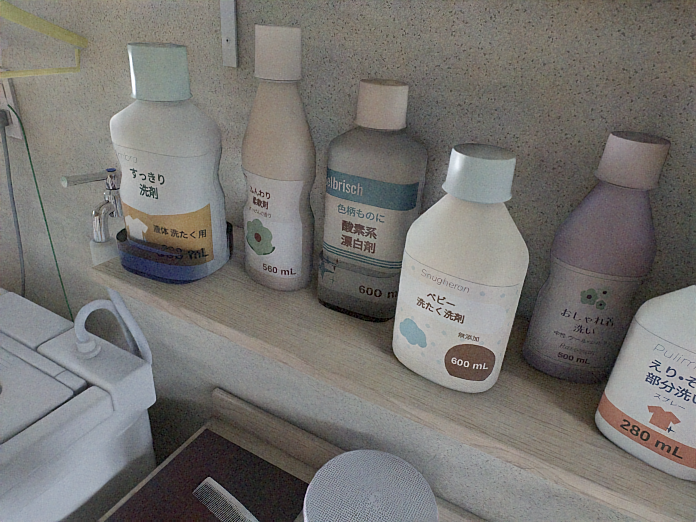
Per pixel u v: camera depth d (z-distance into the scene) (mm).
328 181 496
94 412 733
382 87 436
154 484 776
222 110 651
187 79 514
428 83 507
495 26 457
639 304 488
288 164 494
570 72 442
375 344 488
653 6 396
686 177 429
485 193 365
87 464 751
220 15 597
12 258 1102
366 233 493
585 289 415
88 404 728
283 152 490
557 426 406
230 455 835
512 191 507
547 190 490
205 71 640
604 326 423
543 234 508
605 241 394
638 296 486
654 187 376
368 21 512
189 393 956
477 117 496
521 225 516
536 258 521
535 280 531
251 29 584
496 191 366
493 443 390
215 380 897
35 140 885
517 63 460
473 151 372
